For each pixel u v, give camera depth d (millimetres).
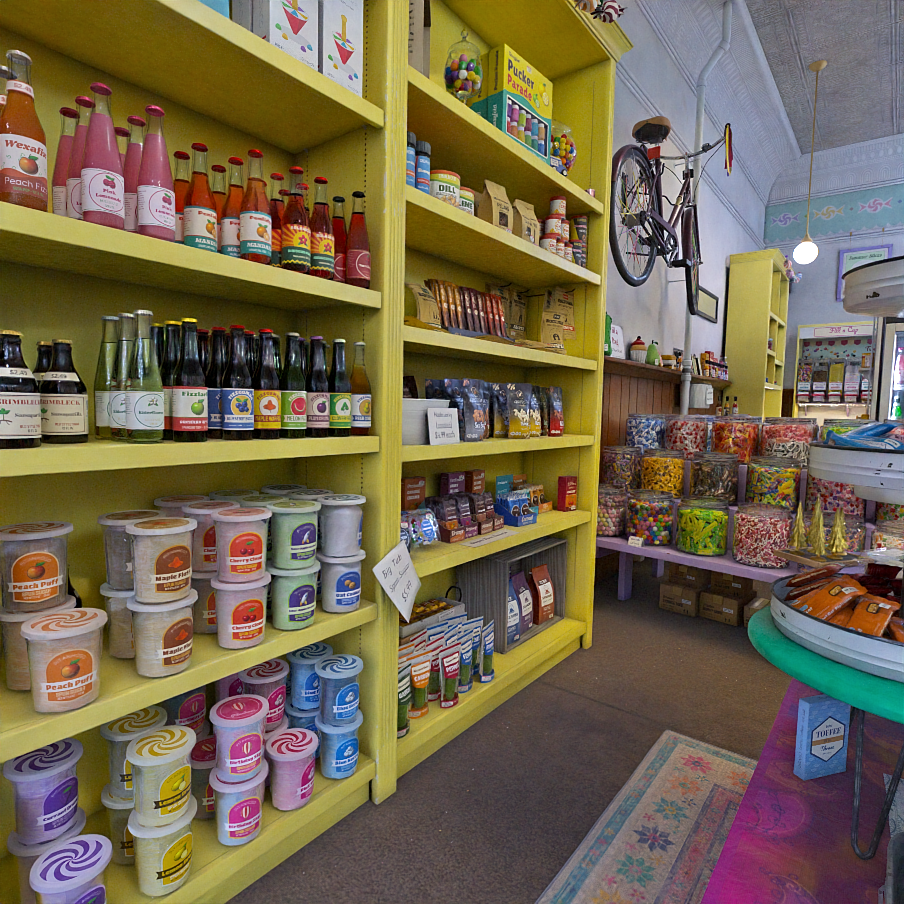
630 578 3236
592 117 2413
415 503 2001
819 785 983
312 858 1334
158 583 1035
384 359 1433
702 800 1555
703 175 4771
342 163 1487
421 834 1417
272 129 1455
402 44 1416
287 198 1594
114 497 1289
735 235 5801
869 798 952
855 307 919
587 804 1539
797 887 768
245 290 1337
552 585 2541
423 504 2030
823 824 889
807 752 991
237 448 1136
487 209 1879
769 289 5369
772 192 6781
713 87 4680
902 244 6102
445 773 1656
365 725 1533
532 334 2632
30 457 864
